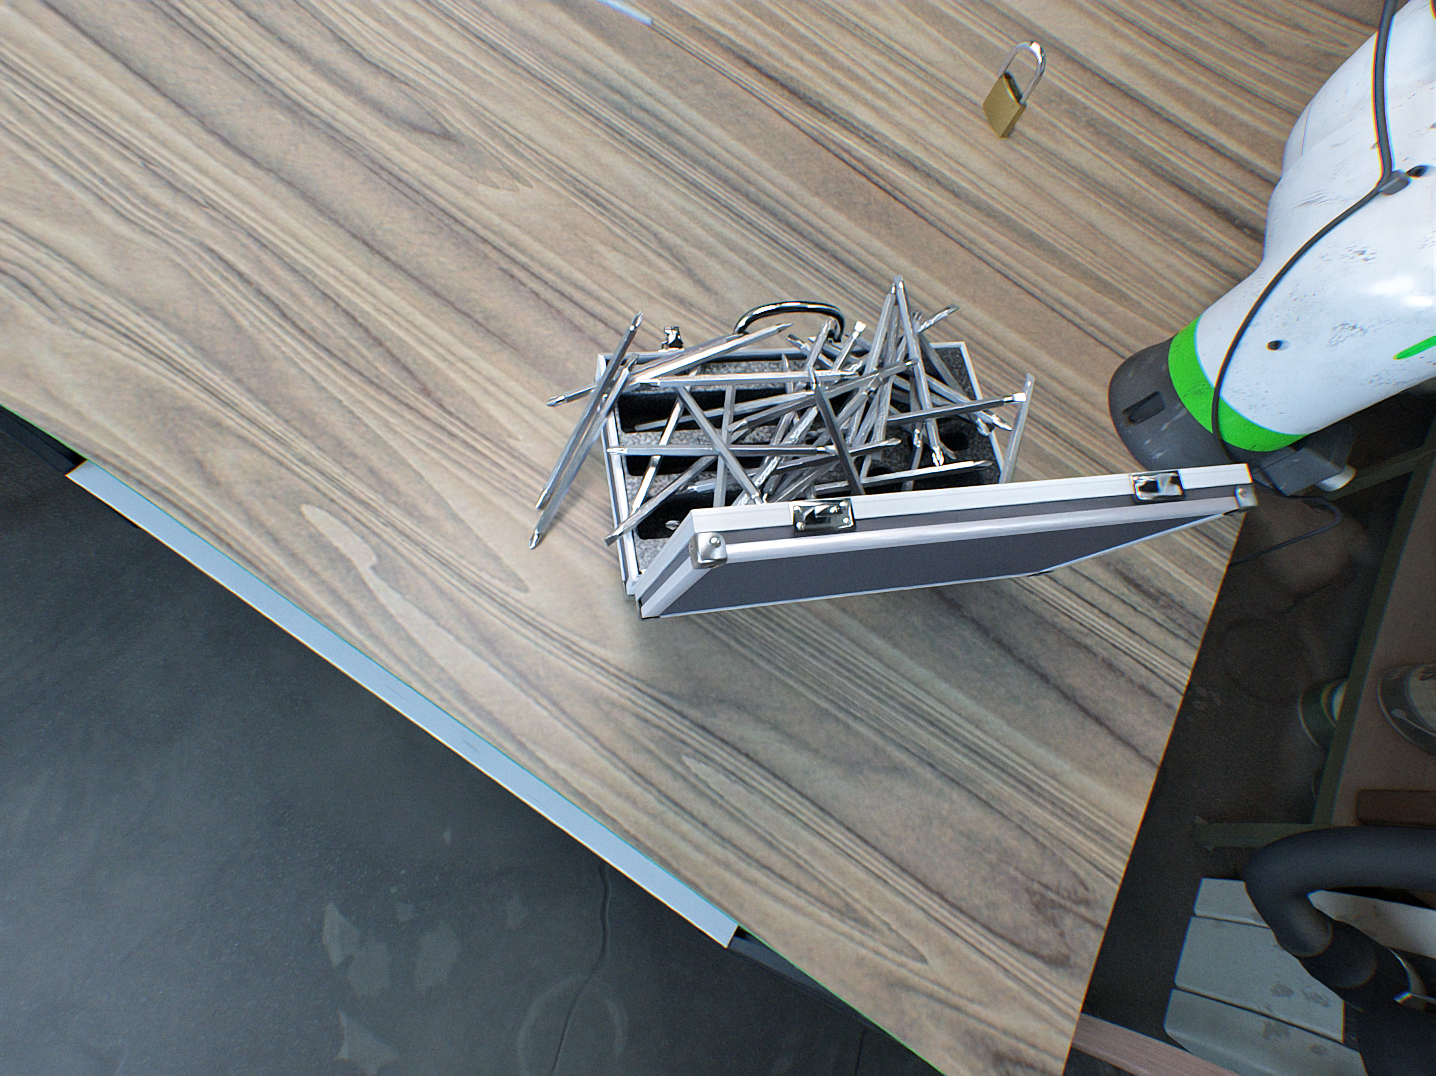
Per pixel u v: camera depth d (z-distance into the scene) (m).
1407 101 0.593
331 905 1.230
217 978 1.171
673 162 0.745
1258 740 1.691
